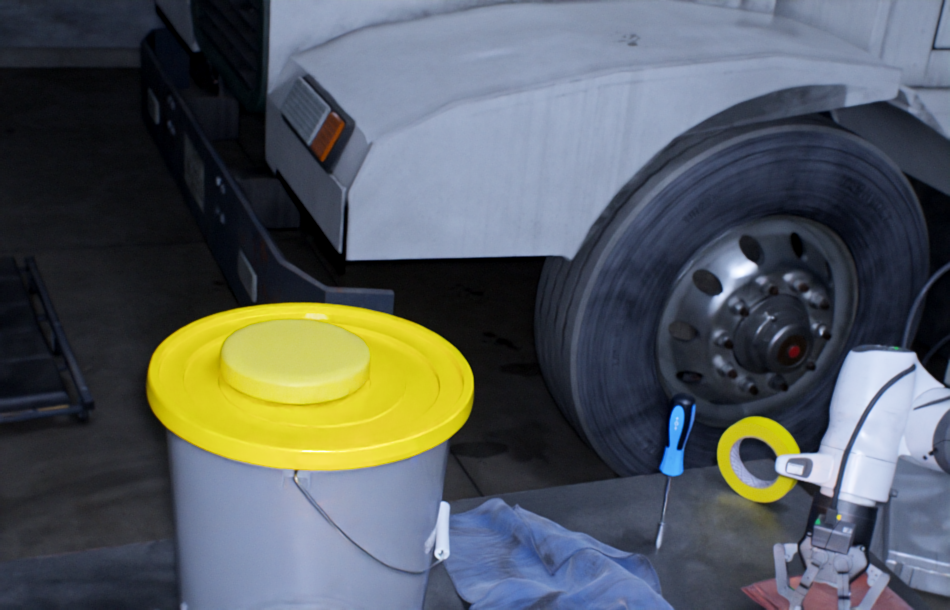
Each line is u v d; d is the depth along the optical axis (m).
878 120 3.586
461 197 2.791
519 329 4.443
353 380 1.307
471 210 2.813
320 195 2.886
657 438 3.355
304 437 1.236
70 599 1.570
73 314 4.214
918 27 3.298
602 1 3.352
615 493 1.908
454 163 2.751
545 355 3.324
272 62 3.247
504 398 3.984
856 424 1.515
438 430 1.252
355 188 2.691
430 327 4.388
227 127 4.151
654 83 2.852
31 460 3.418
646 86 2.848
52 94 6.350
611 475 3.637
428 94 2.781
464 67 2.886
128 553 1.663
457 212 2.802
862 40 3.291
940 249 3.569
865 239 3.349
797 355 3.243
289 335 1.361
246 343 1.334
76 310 4.242
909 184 3.354
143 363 3.960
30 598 1.564
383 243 2.767
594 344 3.162
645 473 3.396
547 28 3.069
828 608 1.694
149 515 3.247
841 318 3.489
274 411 1.270
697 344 3.257
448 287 4.706
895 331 3.511
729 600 1.698
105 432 3.580
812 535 1.470
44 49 6.736
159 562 1.653
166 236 4.878
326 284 4.624
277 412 1.269
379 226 2.747
